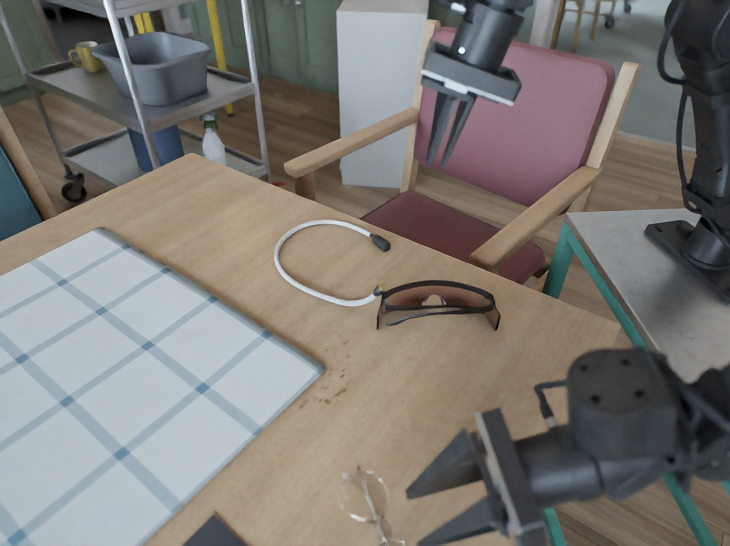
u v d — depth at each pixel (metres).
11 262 0.799
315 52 3.199
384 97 2.146
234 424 0.567
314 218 0.895
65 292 0.736
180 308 0.703
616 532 1.199
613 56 3.955
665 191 2.394
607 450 0.368
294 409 0.589
